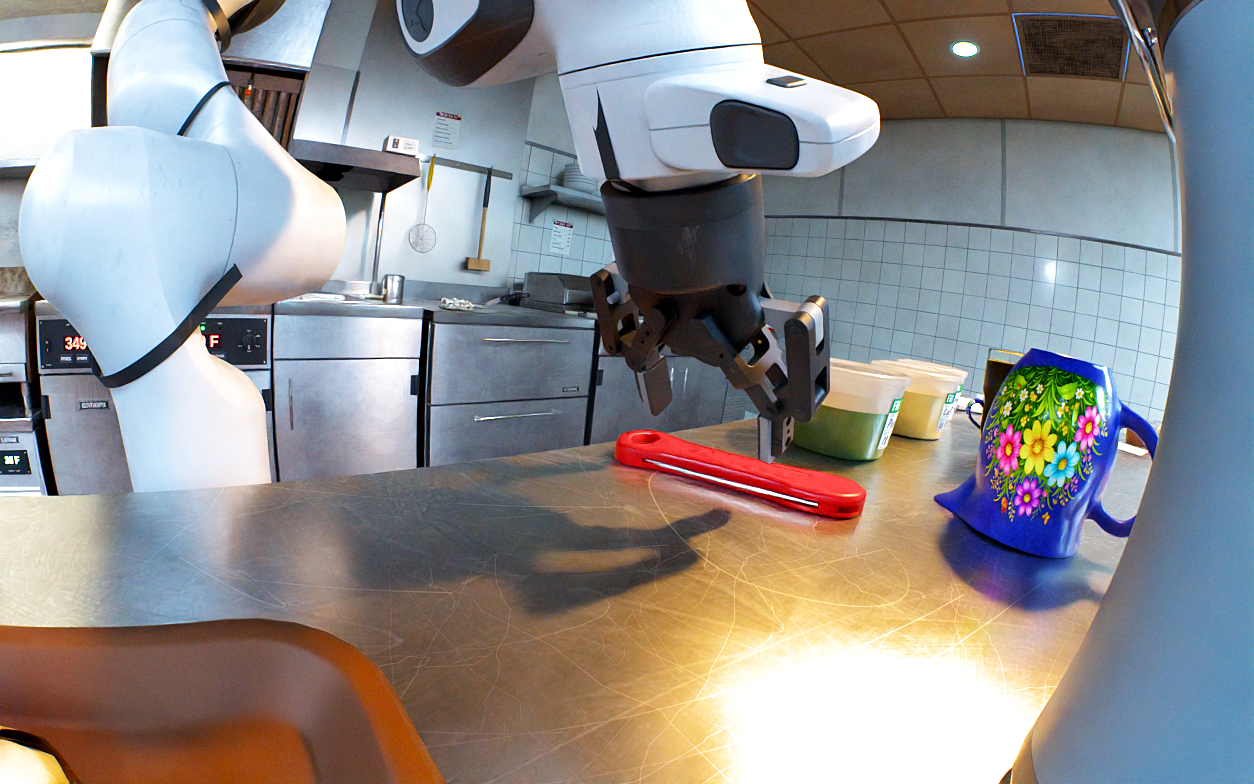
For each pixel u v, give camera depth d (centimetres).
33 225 10.3
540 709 11.4
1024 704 10.4
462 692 11.5
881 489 32.6
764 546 23.0
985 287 254.3
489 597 16.4
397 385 150.4
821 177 337.0
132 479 19.9
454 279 238.3
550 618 15.8
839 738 10.6
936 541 23.9
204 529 15.4
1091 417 19.4
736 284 21.5
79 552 10.1
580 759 9.8
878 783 8.7
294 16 109.6
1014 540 22.3
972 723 10.2
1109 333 194.1
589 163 18.6
